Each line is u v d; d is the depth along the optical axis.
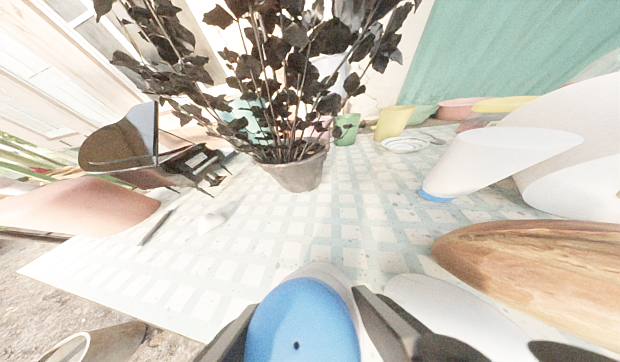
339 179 0.248
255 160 0.171
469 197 0.168
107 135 0.187
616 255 0.060
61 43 1.083
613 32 0.763
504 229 0.088
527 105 0.188
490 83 1.014
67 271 0.183
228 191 0.282
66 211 0.178
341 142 0.360
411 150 0.256
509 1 0.724
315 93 0.091
